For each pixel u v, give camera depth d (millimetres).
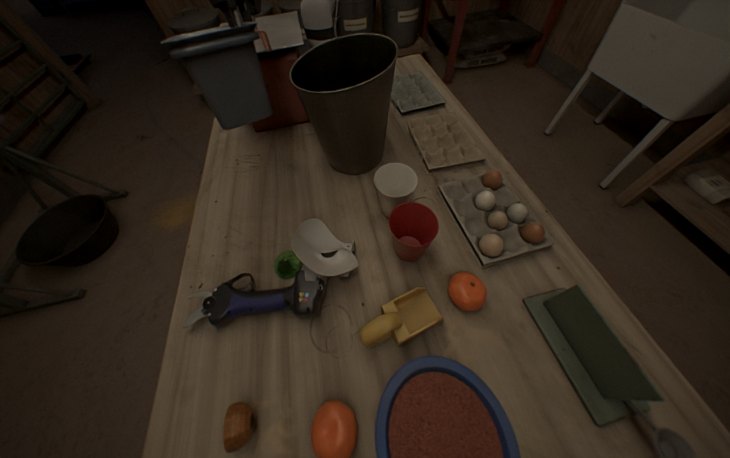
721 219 1204
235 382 462
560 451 381
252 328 515
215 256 618
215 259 613
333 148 649
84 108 2610
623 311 485
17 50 2119
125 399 1128
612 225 1452
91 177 2014
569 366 432
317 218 662
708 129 1106
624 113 1901
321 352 481
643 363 436
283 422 424
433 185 699
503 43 2271
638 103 1807
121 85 2906
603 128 1924
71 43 3828
